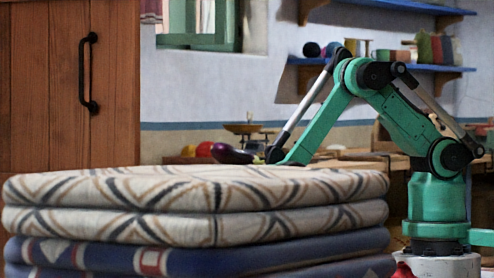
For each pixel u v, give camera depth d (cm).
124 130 371.5
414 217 231.2
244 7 652.1
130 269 133.0
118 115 372.6
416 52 755.9
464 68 800.4
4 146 396.1
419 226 229.4
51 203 138.5
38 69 388.2
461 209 230.9
